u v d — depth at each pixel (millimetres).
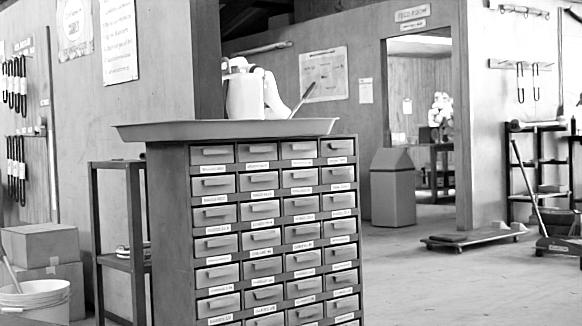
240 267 2459
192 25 2936
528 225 7024
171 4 3078
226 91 3345
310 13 8648
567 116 7686
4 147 5417
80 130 4073
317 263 2683
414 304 3970
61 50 4242
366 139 7791
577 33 7788
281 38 8949
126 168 2624
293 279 2844
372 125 7699
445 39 9740
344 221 2753
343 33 7990
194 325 2345
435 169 9370
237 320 2483
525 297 4036
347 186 2771
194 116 2974
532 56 7248
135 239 2622
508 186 6973
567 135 7692
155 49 3230
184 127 2206
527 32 7185
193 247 2354
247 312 2480
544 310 3733
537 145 7325
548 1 7417
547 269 4809
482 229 6217
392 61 12371
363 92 7779
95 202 2968
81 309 3898
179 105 3076
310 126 2565
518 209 7134
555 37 7512
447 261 5245
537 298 4002
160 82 3210
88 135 3975
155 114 3272
